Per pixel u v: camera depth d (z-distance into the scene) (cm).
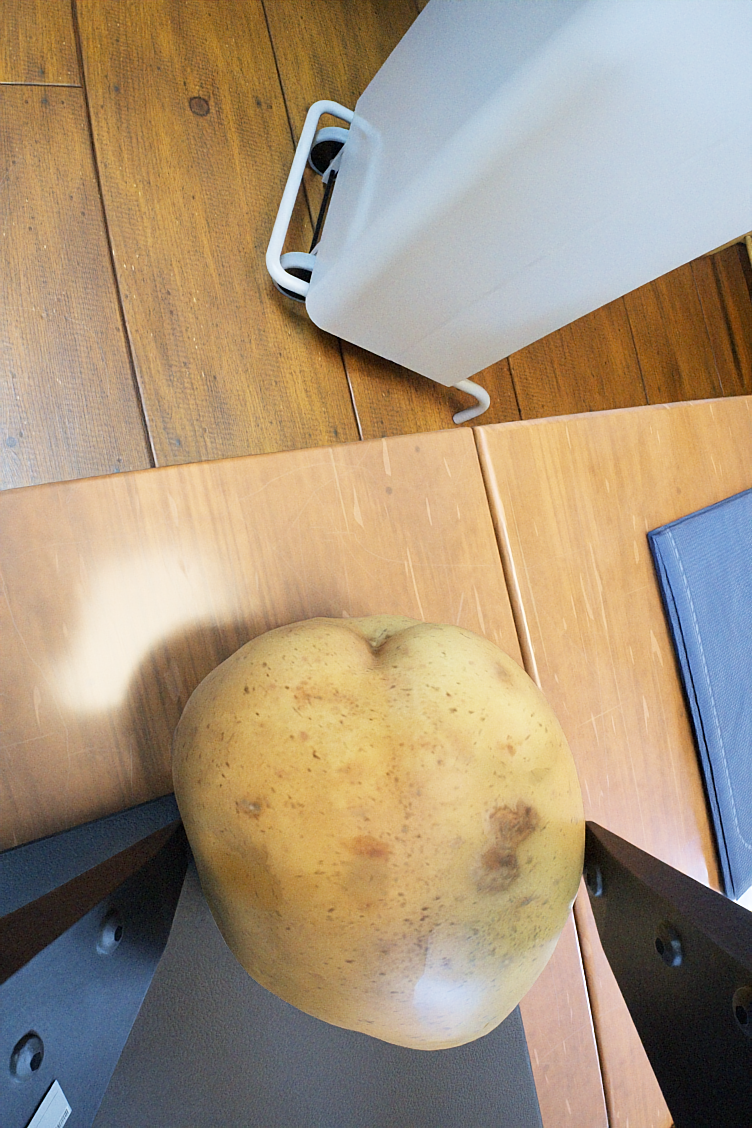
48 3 83.4
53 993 7.1
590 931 19.1
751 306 169.9
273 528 15.3
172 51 92.8
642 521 22.0
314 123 92.8
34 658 12.5
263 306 96.8
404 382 108.5
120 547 13.5
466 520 18.2
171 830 10.9
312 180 103.4
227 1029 13.3
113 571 13.4
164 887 10.2
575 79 45.0
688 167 50.4
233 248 95.2
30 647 12.5
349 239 77.2
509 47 51.1
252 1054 13.5
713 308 159.2
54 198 82.7
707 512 23.6
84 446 82.4
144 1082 12.3
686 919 7.8
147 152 89.7
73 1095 7.3
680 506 23.2
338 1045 14.5
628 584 21.3
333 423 100.9
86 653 13.0
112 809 12.9
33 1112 6.4
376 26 113.6
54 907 8.0
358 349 104.6
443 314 80.1
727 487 25.0
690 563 22.5
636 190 54.3
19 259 79.9
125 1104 12.0
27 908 7.9
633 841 20.4
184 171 92.3
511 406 120.2
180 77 93.2
